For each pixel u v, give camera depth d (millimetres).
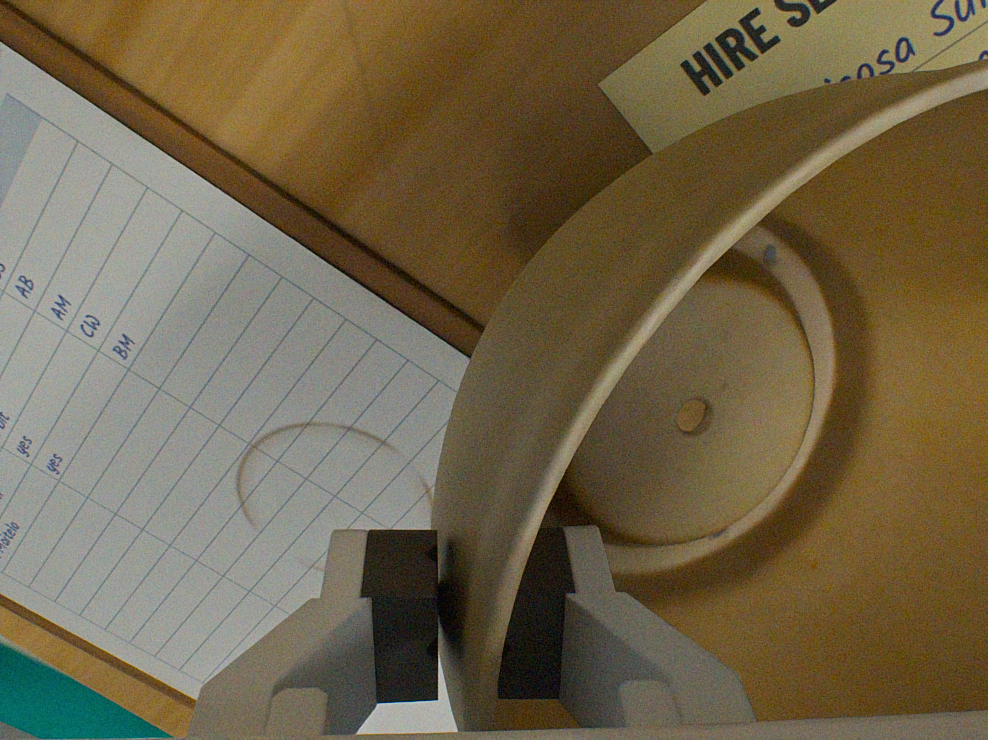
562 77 247
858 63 236
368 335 291
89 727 764
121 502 342
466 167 263
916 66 234
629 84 246
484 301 285
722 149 130
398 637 125
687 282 107
